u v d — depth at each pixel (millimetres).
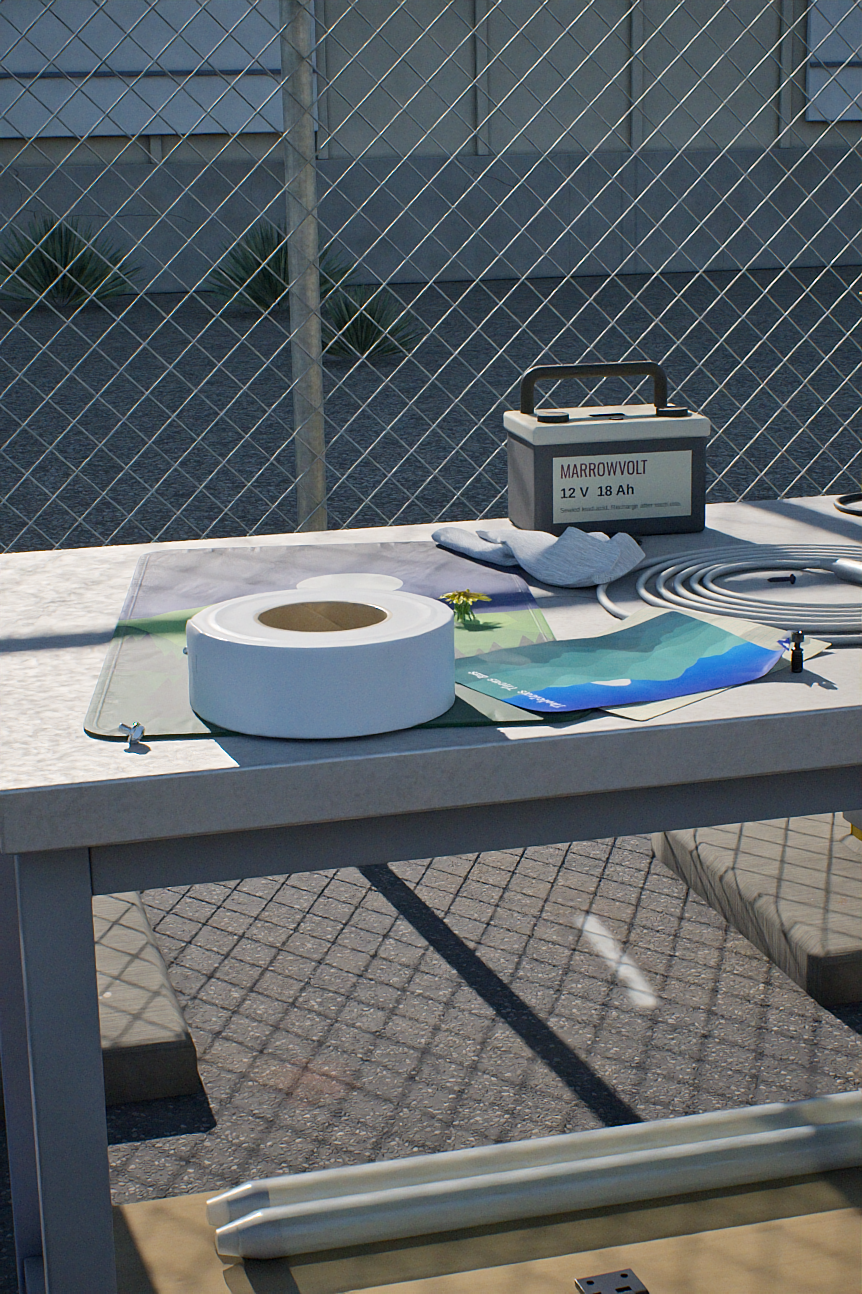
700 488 1719
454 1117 2336
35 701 1256
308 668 1145
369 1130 2310
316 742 1160
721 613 1429
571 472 1691
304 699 1149
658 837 3135
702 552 1630
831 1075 2419
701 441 1709
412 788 1148
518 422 1722
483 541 1650
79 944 1160
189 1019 2609
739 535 1717
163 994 2515
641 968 2738
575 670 1286
